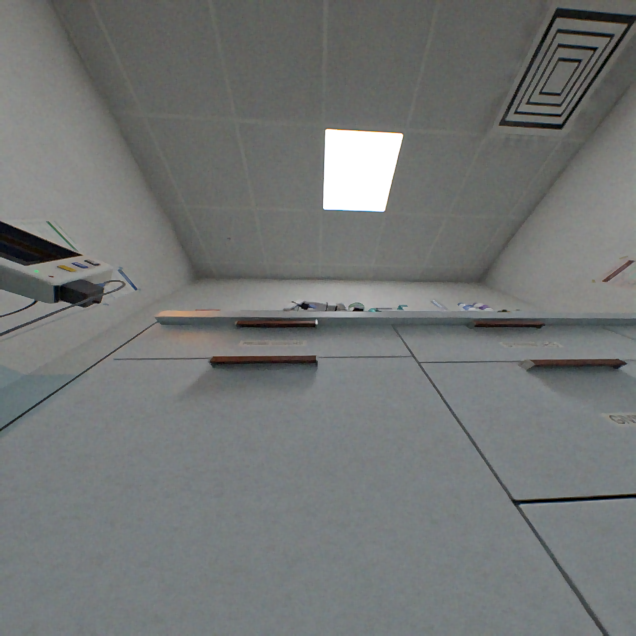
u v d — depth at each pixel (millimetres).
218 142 1332
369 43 1059
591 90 1212
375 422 264
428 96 1210
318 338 436
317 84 1158
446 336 459
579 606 142
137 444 230
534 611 140
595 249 1349
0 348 782
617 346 443
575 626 135
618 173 1246
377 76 1144
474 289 2052
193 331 446
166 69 1098
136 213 1381
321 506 187
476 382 333
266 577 149
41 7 902
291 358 344
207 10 970
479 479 210
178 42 1035
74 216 1024
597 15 1031
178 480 201
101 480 199
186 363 353
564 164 1495
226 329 458
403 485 203
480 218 1775
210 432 245
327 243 1900
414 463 221
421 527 176
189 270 1963
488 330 490
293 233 1815
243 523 175
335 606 139
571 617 138
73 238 1016
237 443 235
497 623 135
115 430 244
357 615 136
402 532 173
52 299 521
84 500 185
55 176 950
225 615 135
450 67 1129
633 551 167
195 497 190
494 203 1684
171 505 184
